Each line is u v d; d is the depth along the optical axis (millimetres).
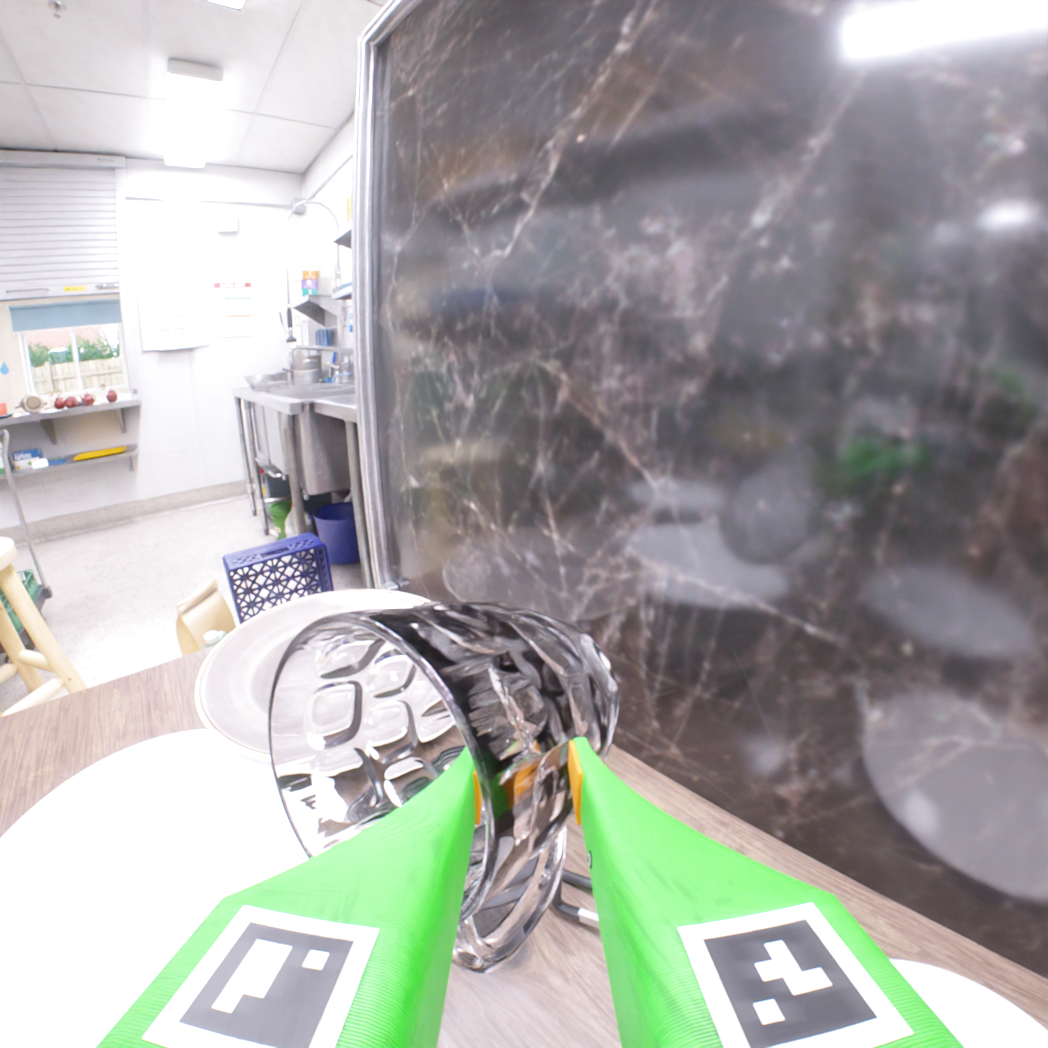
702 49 190
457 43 319
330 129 2308
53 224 1908
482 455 416
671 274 248
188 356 2784
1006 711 155
